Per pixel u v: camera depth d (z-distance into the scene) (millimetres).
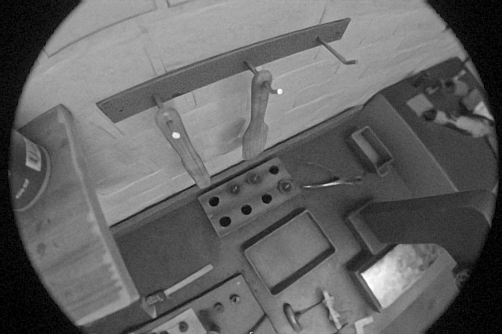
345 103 689
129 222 556
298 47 291
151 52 196
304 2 227
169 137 244
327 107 626
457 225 351
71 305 125
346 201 709
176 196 591
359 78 549
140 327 522
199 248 623
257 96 267
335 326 573
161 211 594
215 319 546
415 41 502
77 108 199
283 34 260
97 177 327
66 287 130
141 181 427
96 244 143
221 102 333
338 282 618
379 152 771
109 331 515
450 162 662
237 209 606
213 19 196
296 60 331
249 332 541
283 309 582
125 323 530
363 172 751
